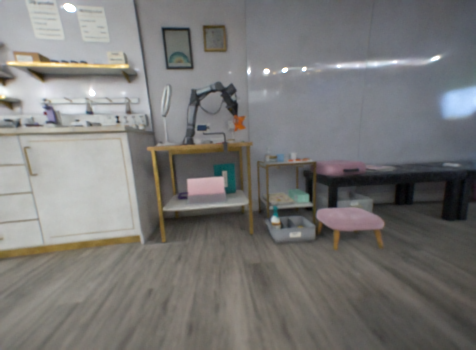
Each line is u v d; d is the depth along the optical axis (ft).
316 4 5.513
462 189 5.087
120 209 4.379
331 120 6.075
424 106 6.202
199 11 5.358
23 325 2.798
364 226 3.836
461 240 4.289
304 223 4.826
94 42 5.256
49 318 2.852
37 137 4.023
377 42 5.792
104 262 4.041
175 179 6.071
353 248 4.031
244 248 4.173
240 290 3.023
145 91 5.521
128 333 2.498
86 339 2.489
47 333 2.634
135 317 2.706
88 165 4.174
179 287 3.169
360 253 3.858
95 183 4.246
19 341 2.582
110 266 3.887
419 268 3.430
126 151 4.177
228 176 5.667
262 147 6.066
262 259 3.759
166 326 2.536
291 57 5.685
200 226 5.425
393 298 2.827
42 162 4.107
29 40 5.172
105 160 4.180
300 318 2.538
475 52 6.038
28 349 2.468
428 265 3.507
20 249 4.618
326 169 5.047
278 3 5.439
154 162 4.308
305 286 3.051
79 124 4.574
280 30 5.549
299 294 2.905
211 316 2.621
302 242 4.312
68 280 3.600
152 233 5.191
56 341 2.515
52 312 2.947
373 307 2.685
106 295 3.147
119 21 5.215
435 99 6.189
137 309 2.828
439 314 2.607
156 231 5.296
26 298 3.284
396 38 5.813
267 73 5.709
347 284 3.077
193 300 2.895
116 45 5.296
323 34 5.649
